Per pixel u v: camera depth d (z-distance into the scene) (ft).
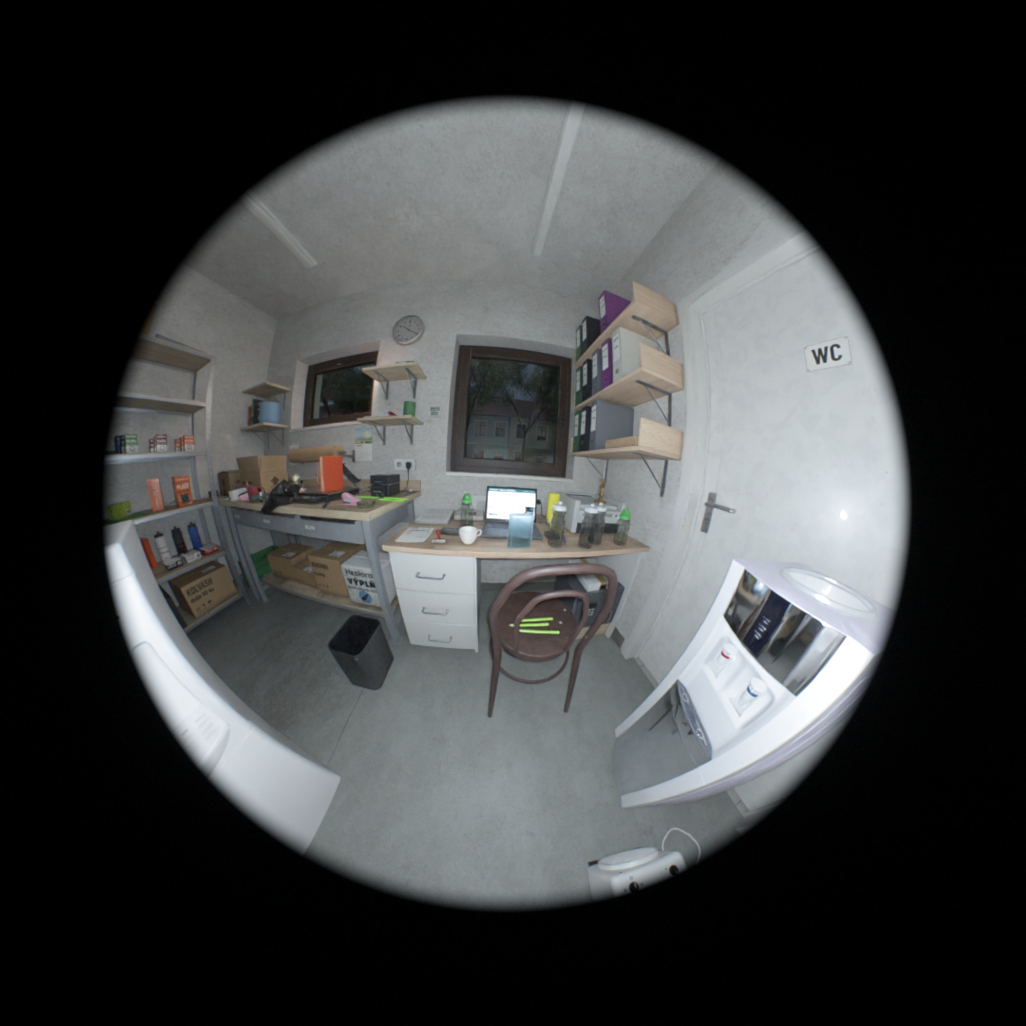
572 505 3.381
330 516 2.157
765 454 1.089
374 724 1.410
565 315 3.604
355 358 3.659
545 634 2.120
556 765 1.188
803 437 0.644
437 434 4.072
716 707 0.555
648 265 1.715
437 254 2.285
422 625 2.755
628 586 3.084
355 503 2.478
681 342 1.769
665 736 0.741
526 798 0.822
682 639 1.945
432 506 4.429
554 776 1.054
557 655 1.841
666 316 1.661
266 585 2.686
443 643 2.887
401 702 1.858
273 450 3.507
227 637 1.268
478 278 3.121
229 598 1.752
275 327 2.487
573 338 3.778
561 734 1.599
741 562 0.829
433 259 2.405
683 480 2.139
